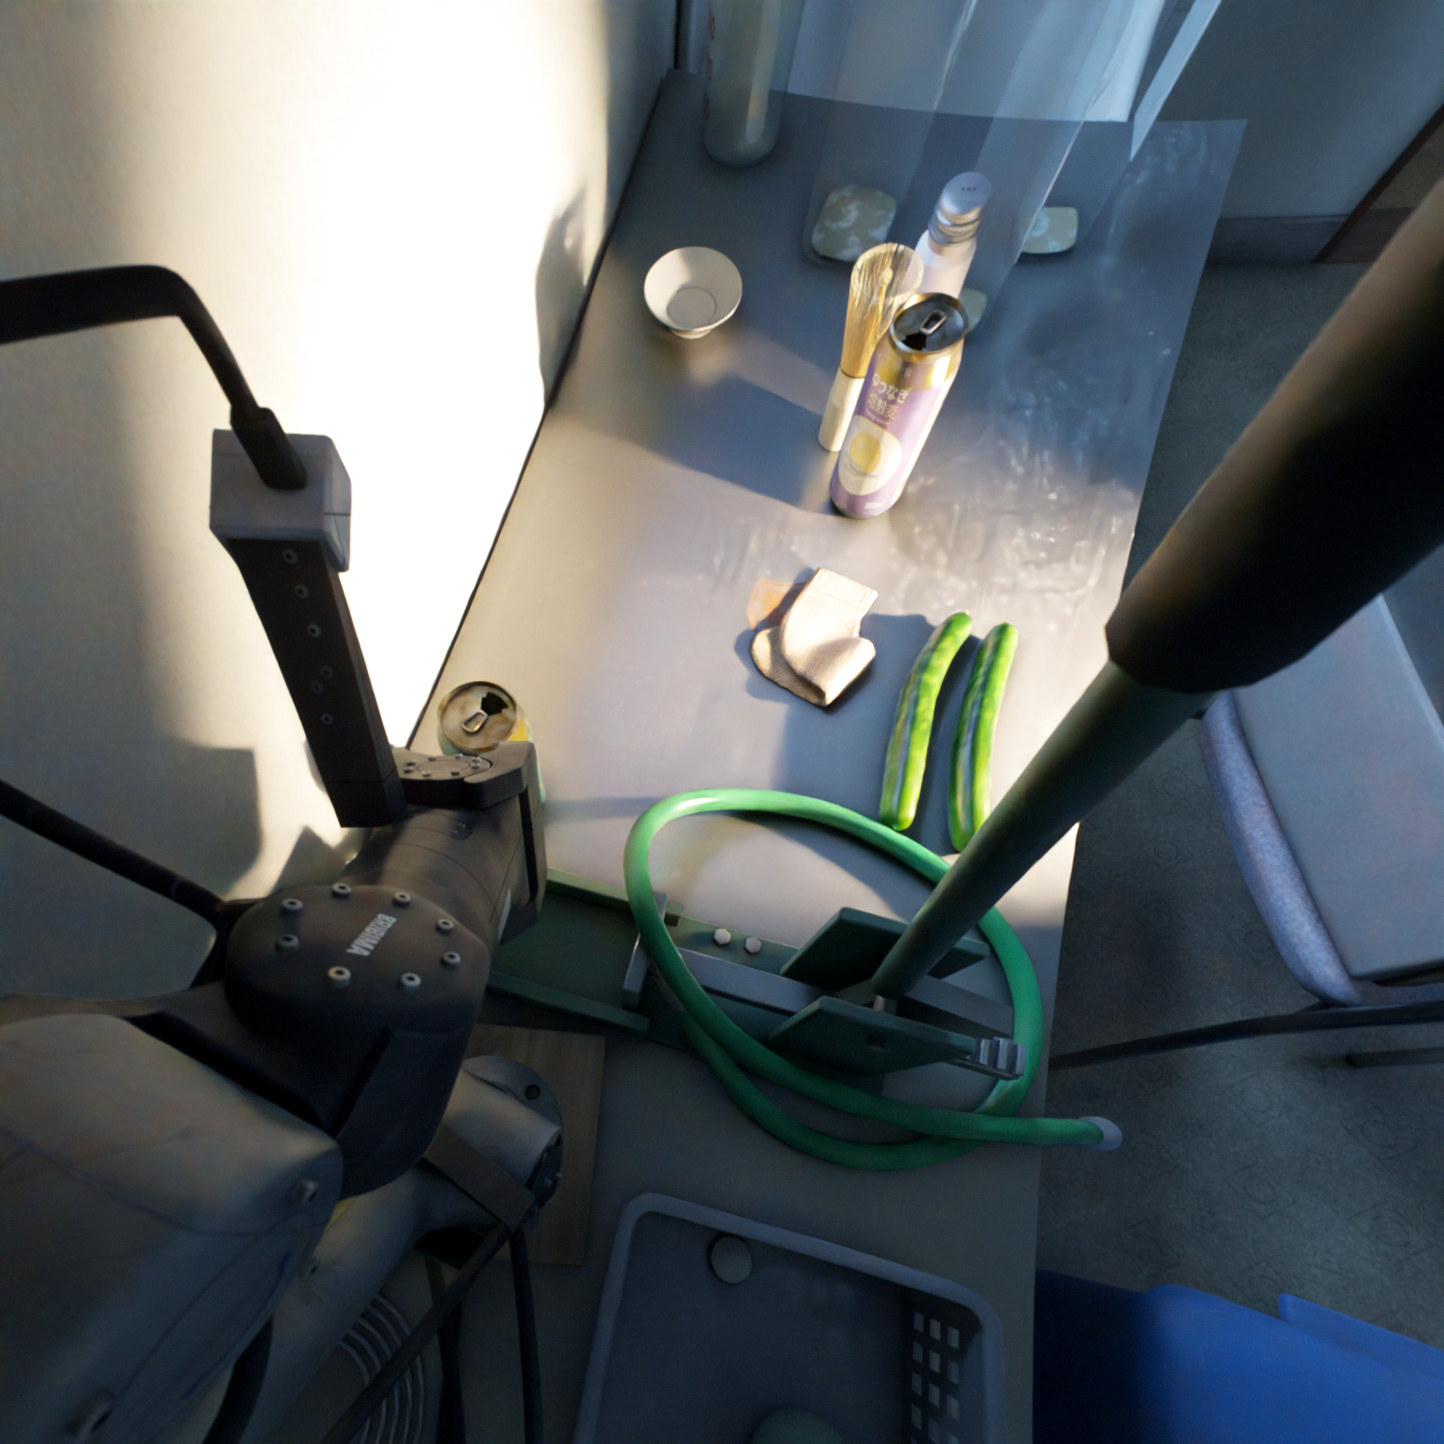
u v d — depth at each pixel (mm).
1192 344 1793
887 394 551
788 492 655
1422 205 93
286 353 366
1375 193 1751
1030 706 583
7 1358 96
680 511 650
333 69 372
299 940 165
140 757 333
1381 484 100
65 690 294
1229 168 742
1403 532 105
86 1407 101
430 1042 166
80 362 279
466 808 286
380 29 398
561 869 540
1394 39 1615
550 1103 456
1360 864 796
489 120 504
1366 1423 656
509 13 508
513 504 652
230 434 221
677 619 614
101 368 286
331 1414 430
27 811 170
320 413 395
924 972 321
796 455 667
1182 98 1684
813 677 577
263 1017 155
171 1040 160
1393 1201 1225
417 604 537
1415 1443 654
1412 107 1671
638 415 683
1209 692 140
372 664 497
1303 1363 670
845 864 541
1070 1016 1310
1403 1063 1222
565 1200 449
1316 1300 1180
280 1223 125
